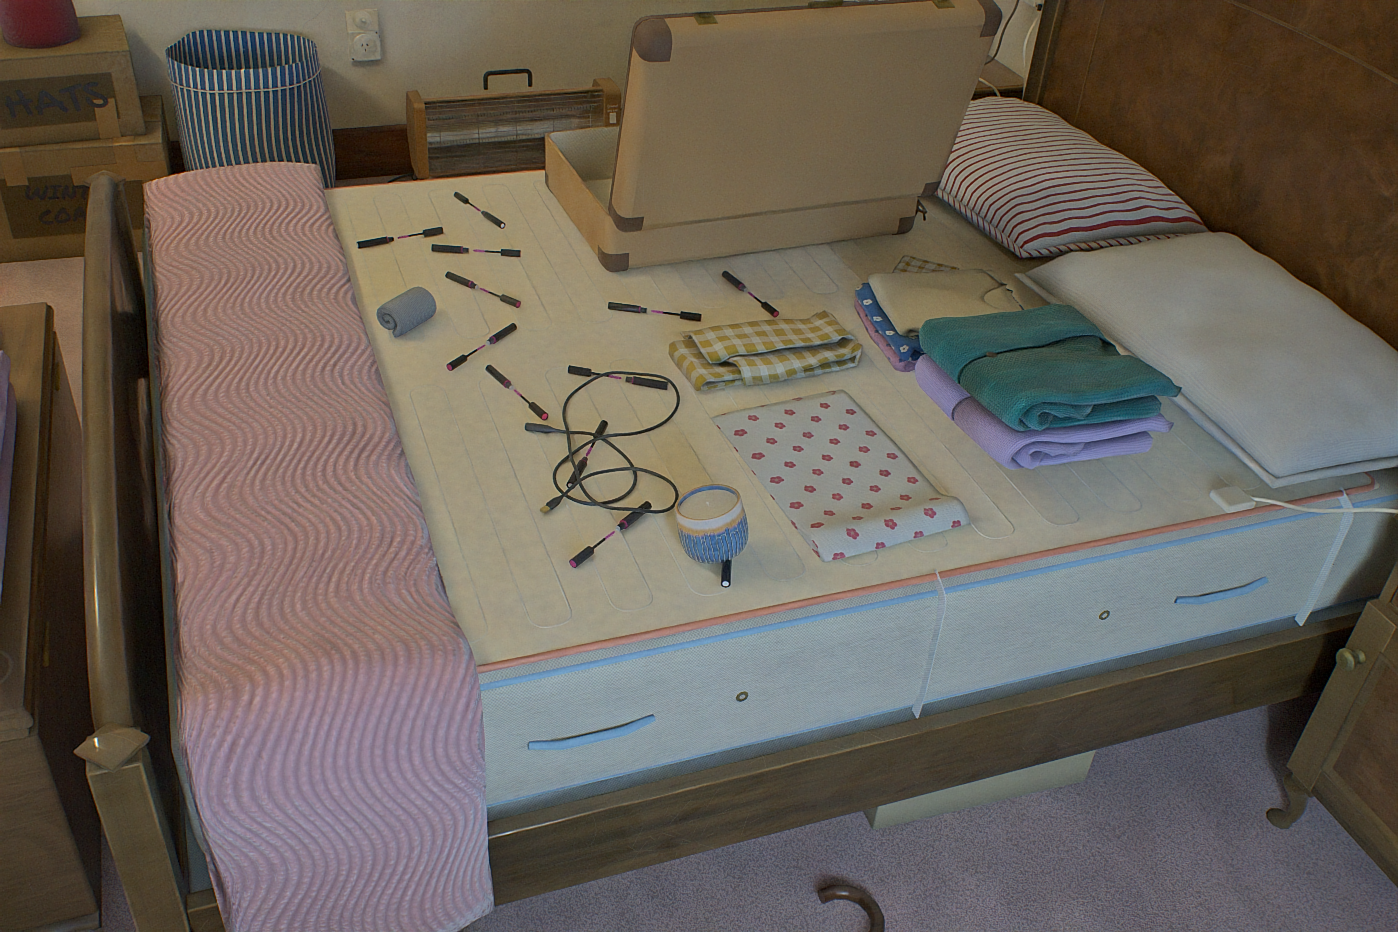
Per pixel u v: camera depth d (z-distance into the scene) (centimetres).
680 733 167.7
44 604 176.0
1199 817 214.9
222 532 163.8
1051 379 177.8
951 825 210.5
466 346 207.7
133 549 173.9
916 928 194.8
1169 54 255.4
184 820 173.5
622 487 180.7
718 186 217.1
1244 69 237.7
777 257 238.8
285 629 149.3
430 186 253.9
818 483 183.2
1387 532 196.9
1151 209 242.2
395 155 390.2
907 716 183.5
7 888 170.2
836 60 204.9
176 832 167.1
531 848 165.7
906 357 205.7
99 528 149.8
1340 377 193.7
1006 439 176.4
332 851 146.3
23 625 164.3
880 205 241.4
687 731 167.9
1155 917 198.9
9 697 154.7
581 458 185.5
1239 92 239.7
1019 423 174.2
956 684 182.0
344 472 173.4
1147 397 182.1
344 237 234.8
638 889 197.3
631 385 201.5
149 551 195.2
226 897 147.7
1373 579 203.4
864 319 218.3
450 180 256.6
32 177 326.5
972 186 248.4
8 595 168.5
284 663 143.6
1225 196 247.2
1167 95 257.7
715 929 192.6
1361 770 192.7
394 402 193.9
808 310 223.7
